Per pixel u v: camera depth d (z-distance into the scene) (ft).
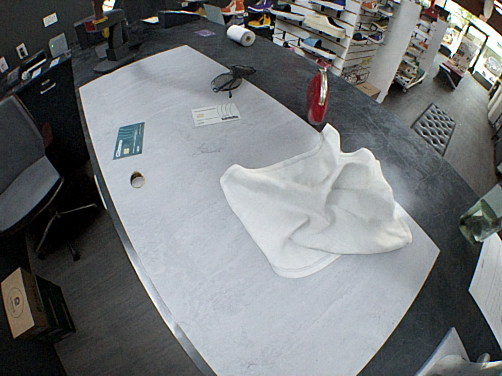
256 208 0.963
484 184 6.007
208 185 1.056
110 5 1.558
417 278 0.829
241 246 0.903
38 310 2.380
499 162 6.117
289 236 0.914
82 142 4.848
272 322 0.743
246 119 1.330
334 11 3.163
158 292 0.776
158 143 1.192
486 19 10.681
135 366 2.972
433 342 0.653
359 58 5.779
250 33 1.923
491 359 0.492
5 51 2.467
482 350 0.551
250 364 0.652
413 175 1.194
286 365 0.651
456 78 10.438
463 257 0.887
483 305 0.705
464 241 0.944
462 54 12.646
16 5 1.869
